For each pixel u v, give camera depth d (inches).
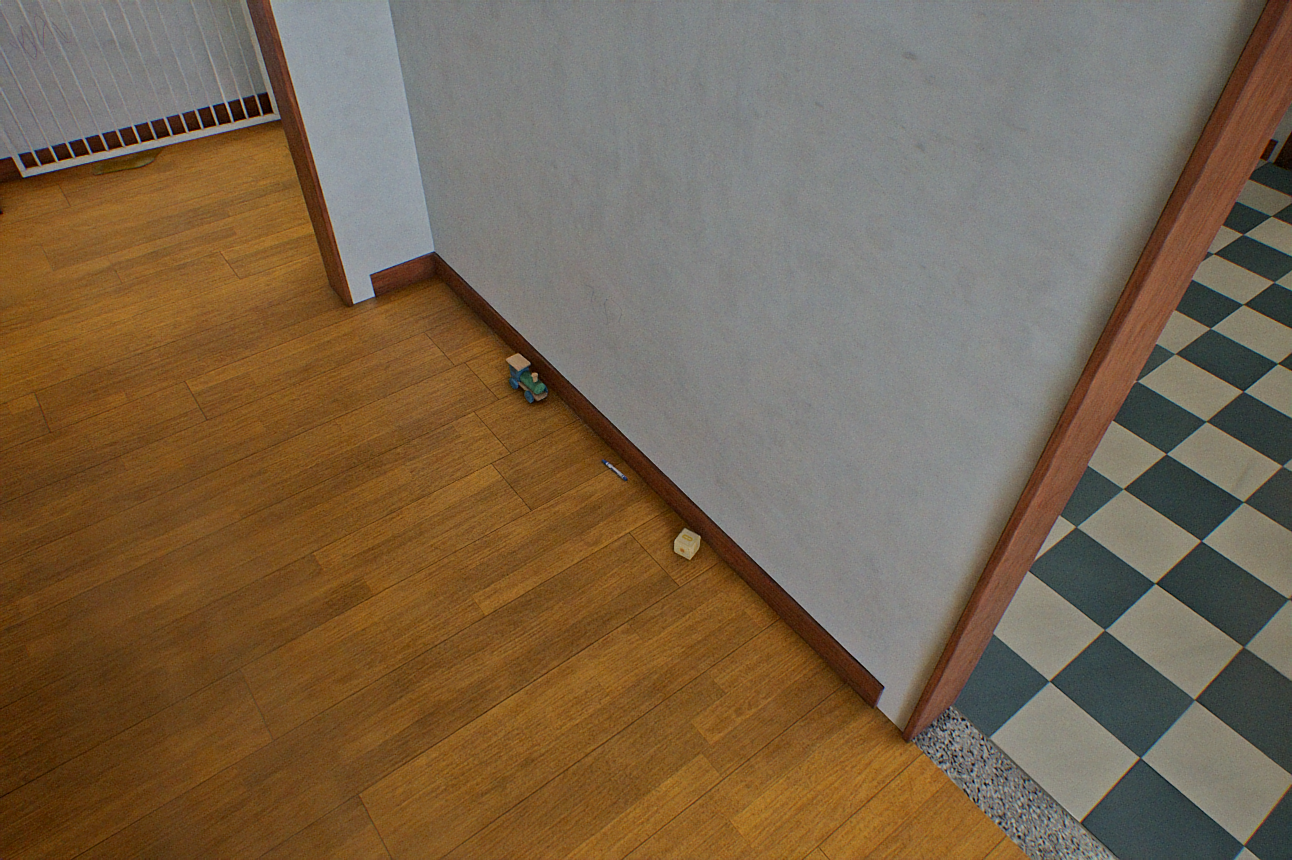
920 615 58.43
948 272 44.19
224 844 59.99
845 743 65.83
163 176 124.15
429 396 92.40
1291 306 106.16
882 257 47.39
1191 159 32.24
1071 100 35.38
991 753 65.45
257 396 91.99
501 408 91.26
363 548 78.09
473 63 76.72
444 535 79.27
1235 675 70.41
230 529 79.39
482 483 83.81
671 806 62.30
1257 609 74.94
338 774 63.56
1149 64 32.45
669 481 80.15
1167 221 33.90
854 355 52.64
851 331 51.94
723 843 60.55
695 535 77.48
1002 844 60.79
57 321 100.42
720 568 77.14
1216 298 107.10
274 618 72.81
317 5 81.97
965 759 65.09
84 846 59.76
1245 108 30.98
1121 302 36.86
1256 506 83.25
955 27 38.13
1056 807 62.66
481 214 89.74
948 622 56.32
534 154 74.78
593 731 66.20
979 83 38.35
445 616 73.20
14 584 74.81
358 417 89.98
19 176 122.90
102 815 61.25
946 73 39.45
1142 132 33.69
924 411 49.85
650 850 60.14
